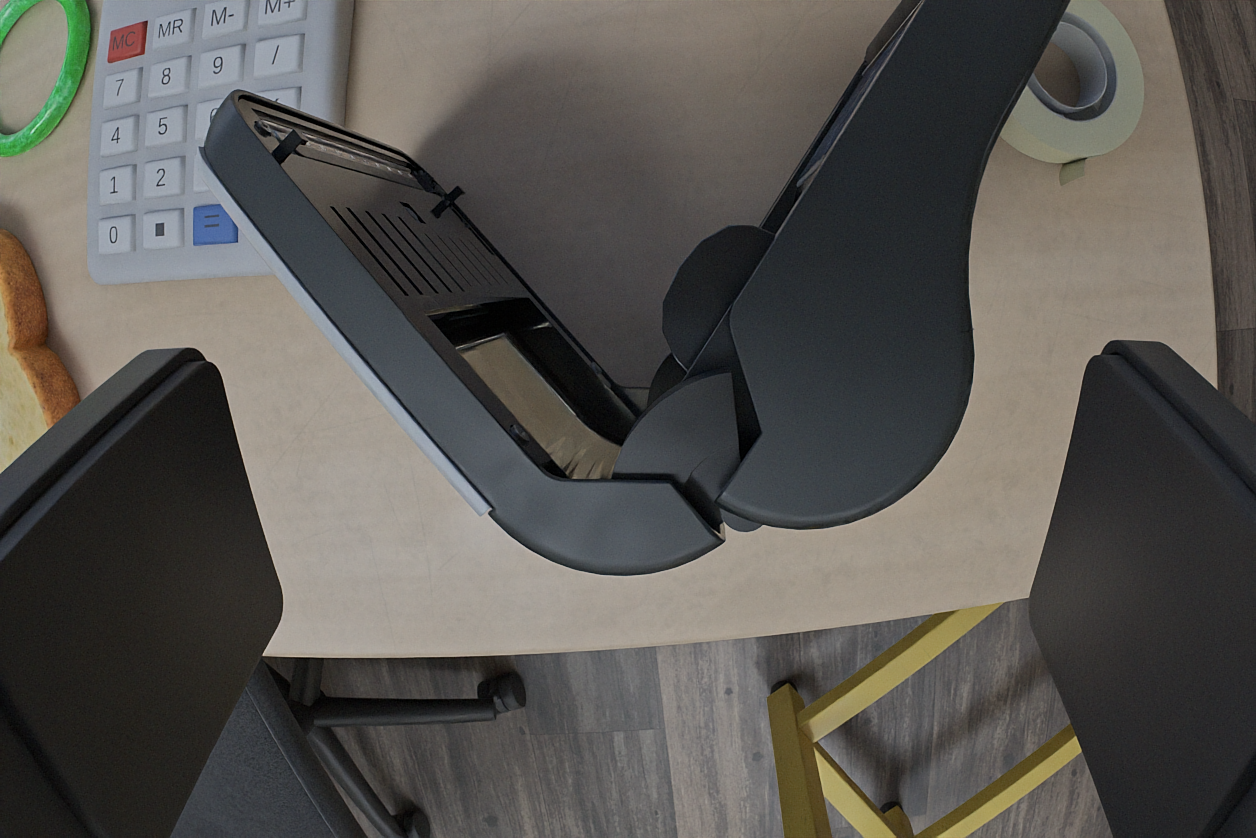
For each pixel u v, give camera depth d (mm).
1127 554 55
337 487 252
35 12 236
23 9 231
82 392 258
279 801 608
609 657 1045
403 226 166
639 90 224
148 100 222
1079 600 63
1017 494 232
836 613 243
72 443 50
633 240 231
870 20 214
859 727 1031
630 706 1055
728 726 1047
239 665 70
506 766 1090
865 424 122
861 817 907
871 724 1029
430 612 256
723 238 138
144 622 55
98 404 56
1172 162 209
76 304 252
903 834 956
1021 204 218
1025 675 998
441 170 233
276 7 210
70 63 228
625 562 129
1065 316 222
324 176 143
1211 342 217
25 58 239
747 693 1036
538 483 128
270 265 127
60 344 256
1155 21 201
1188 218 211
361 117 232
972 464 232
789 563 242
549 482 128
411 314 131
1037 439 229
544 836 1106
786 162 223
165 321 249
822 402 122
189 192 227
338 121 227
